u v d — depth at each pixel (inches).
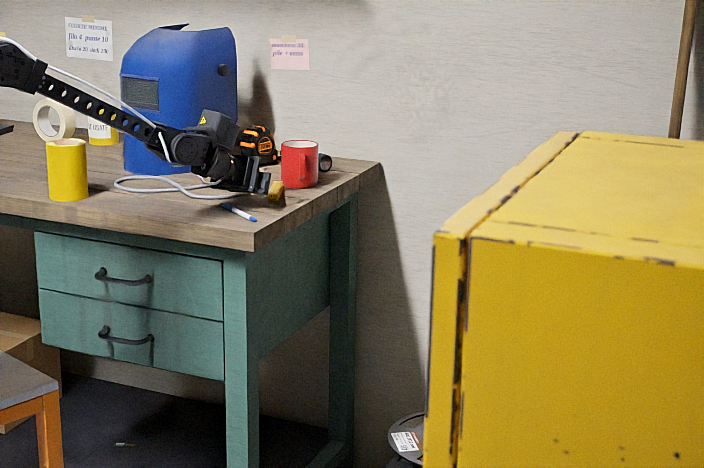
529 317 26.01
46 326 92.06
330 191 91.68
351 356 105.95
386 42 99.02
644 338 25.02
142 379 121.01
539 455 26.88
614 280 24.94
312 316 100.87
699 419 25.01
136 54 94.60
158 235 82.91
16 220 90.16
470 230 26.73
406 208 102.63
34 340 110.28
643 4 89.25
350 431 108.46
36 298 124.06
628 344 25.21
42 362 112.00
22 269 123.74
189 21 106.57
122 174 95.48
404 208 102.71
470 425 27.43
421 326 105.33
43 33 113.89
